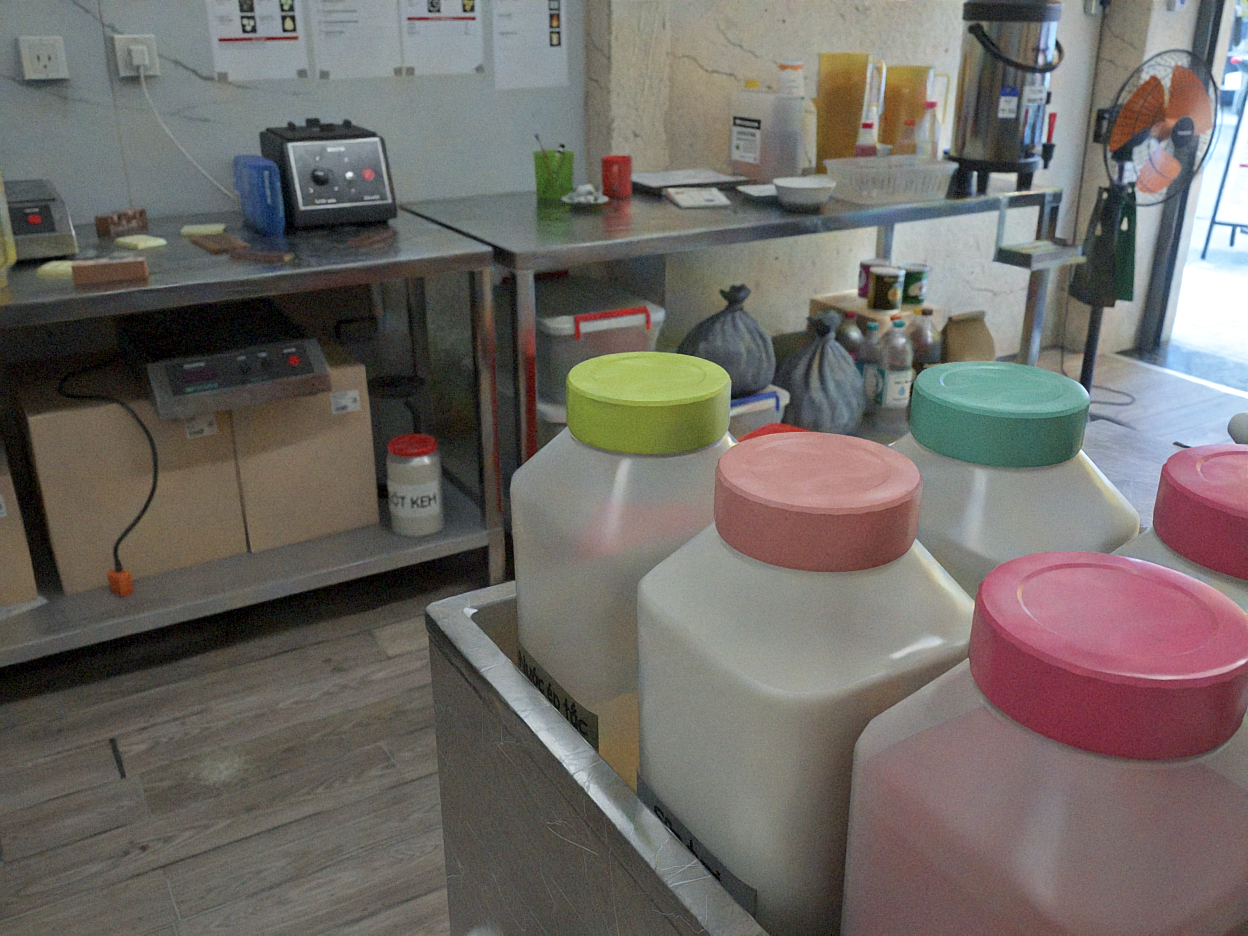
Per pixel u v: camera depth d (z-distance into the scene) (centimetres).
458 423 324.3
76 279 202.0
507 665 49.7
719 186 301.5
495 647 51.0
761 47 334.9
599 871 42.4
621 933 41.7
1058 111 408.2
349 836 187.5
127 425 222.2
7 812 192.7
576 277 286.7
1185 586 30.8
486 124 298.7
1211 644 28.0
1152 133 311.2
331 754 207.6
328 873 179.6
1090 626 29.0
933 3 362.6
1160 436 358.2
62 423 215.8
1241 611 29.6
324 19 269.2
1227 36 414.9
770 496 36.3
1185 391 399.0
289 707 221.2
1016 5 280.6
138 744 210.2
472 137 297.9
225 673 232.2
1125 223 420.2
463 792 54.9
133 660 236.5
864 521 35.8
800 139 321.6
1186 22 400.8
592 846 42.5
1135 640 28.4
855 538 35.9
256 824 190.1
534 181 311.2
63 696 224.4
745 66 334.2
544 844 46.8
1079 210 429.8
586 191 273.8
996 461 44.5
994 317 427.0
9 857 182.6
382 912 172.0
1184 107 312.5
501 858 51.9
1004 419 43.8
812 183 278.7
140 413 222.8
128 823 190.2
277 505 243.3
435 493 249.9
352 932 168.3
